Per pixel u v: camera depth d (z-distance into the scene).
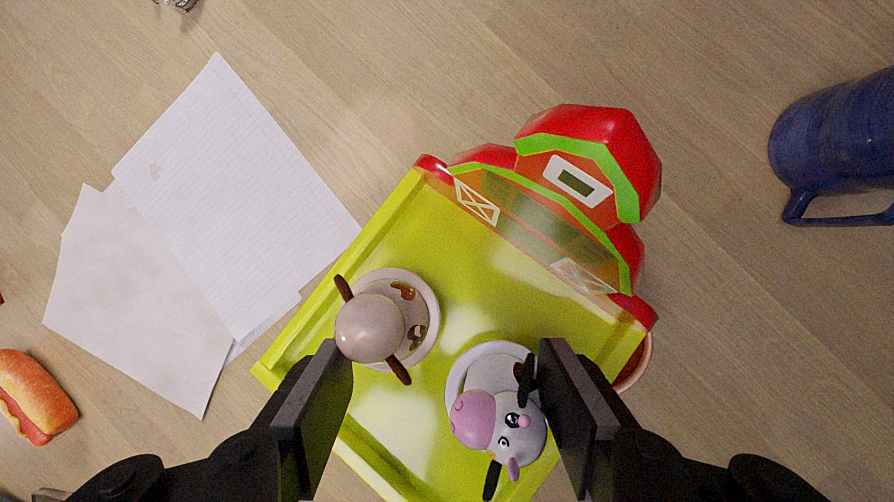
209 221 0.404
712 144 0.324
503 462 0.086
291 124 0.381
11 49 0.426
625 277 0.090
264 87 0.382
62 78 0.418
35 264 0.447
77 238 0.426
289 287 0.396
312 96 0.375
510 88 0.345
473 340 0.142
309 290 0.394
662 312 0.342
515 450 0.083
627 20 0.325
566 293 0.142
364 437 0.140
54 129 0.426
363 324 0.089
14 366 0.428
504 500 0.124
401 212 0.153
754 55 0.313
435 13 0.350
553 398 0.092
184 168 0.402
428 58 0.354
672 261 0.337
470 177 0.104
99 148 0.419
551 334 0.139
